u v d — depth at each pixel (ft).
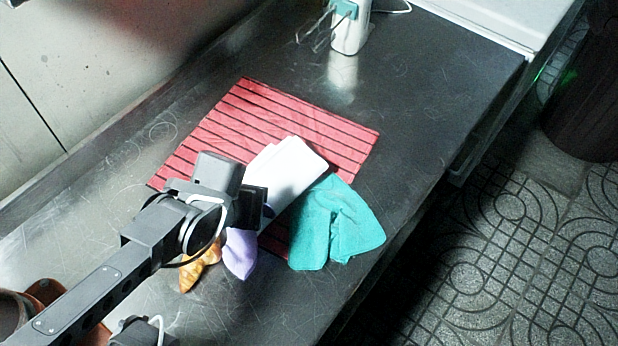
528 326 5.535
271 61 3.905
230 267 2.854
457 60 3.954
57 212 3.089
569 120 6.570
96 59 2.976
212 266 2.902
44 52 2.658
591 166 6.829
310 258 2.908
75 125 3.124
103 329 2.631
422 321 5.543
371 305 5.637
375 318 5.552
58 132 3.040
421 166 3.347
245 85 3.745
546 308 5.658
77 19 2.716
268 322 2.720
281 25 4.158
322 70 3.859
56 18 2.607
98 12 2.804
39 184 2.973
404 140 3.474
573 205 6.460
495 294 5.742
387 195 3.209
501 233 6.202
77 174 3.197
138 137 3.442
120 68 3.177
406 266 5.921
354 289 2.870
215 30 3.773
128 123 3.337
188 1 3.358
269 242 2.995
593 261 6.007
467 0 4.408
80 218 3.068
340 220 3.001
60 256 2.920
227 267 2.900
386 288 5.758
